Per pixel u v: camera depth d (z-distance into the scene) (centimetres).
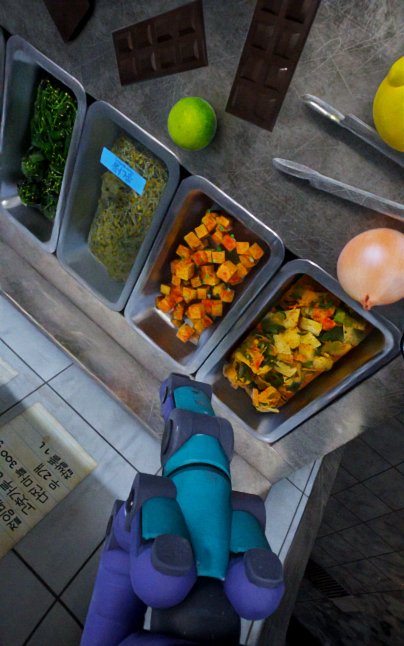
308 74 36.9
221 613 5.4
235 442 68.5
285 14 35.3
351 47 34.1
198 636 5.2
